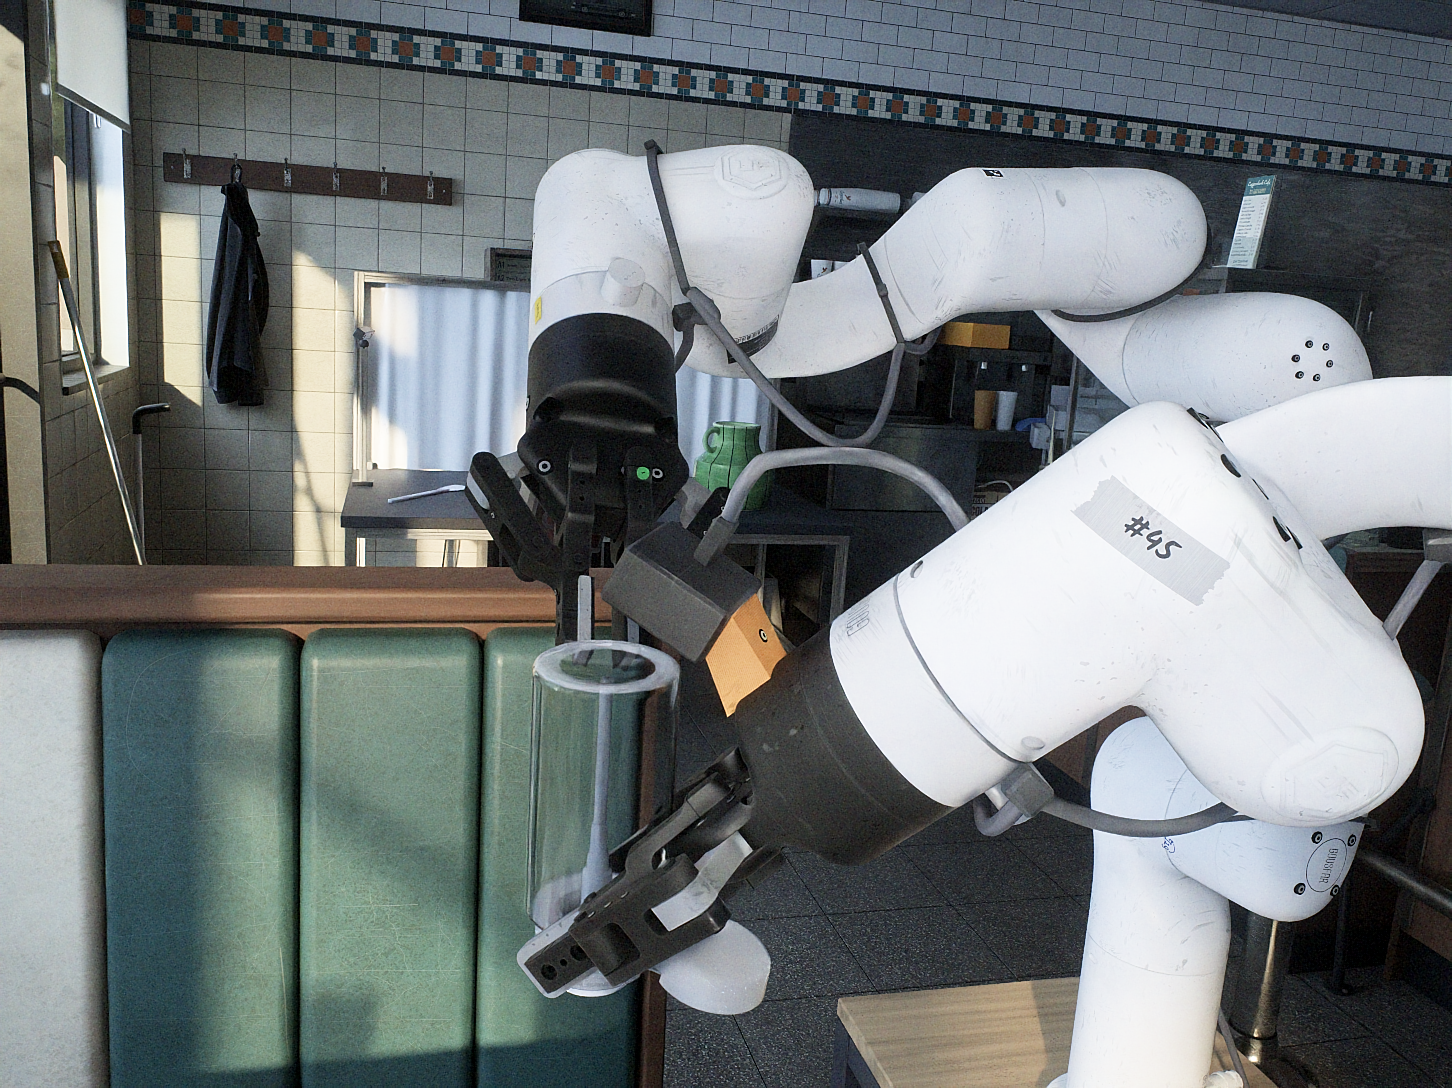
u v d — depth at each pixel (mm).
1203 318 779
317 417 4643
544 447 570
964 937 2624
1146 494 341
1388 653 370
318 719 1041
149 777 1011
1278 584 342
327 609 1019
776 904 2713
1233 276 2789
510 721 1086
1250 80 5384
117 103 3942
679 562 417
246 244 4333
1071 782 3375
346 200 4513
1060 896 2843
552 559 543
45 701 982
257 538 4675
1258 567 337
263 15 4318
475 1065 1141
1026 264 701
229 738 1024
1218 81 5344
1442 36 5576
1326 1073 2222
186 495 4577
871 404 5008
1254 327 743
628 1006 1158
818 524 3497
